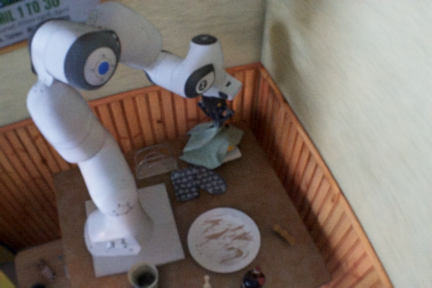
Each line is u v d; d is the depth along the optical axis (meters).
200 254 1.070
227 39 1.175
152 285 0.938
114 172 0.783
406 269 0.718
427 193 0.614
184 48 1.149
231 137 1.287
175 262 1.064
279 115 1.270
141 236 1.050
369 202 0.835
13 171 1.297
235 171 1.272
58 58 0.558
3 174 1.288
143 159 1.304
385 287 0.791
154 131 1.408
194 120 1.430
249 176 1.259
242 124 1.407
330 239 1.100
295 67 1.048
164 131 1.426
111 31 0.596
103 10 0.627
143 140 1.423
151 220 1.126
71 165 1.394
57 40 0.561
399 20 0.571
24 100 1.074
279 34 1.086
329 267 1.148
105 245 1.045
